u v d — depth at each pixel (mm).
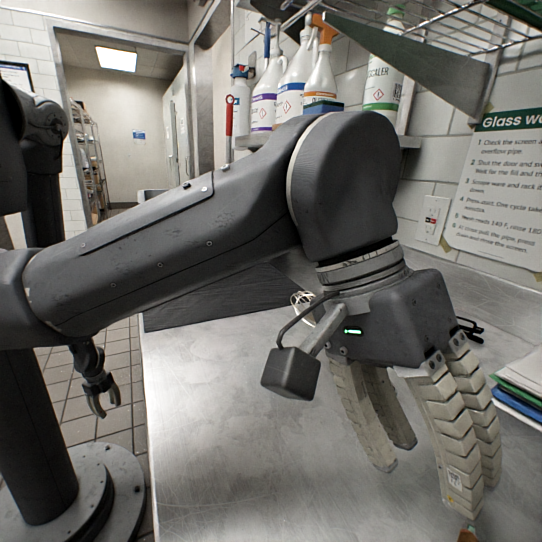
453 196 649
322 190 166
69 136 2541
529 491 287
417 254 731
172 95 4825
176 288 206
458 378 185
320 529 250
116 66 5176
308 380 154
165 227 187
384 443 238
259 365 446
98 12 2337
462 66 516
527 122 511
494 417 187
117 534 917
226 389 397
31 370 725
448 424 167
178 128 4303
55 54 2315
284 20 999
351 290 188
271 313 599
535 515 267
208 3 2023
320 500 271
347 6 861
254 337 516
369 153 178
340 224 180
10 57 2219
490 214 582
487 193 582
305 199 173
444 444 175
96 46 4241
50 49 2296
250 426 343
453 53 497
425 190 709
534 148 506
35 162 711
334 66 945
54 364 1698
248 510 261
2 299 198
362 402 237
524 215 531
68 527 853
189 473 289
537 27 444
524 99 514
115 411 1409
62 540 823
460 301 646
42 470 798
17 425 718
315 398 389
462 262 649
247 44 1526
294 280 768
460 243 644
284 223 201
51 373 1629
